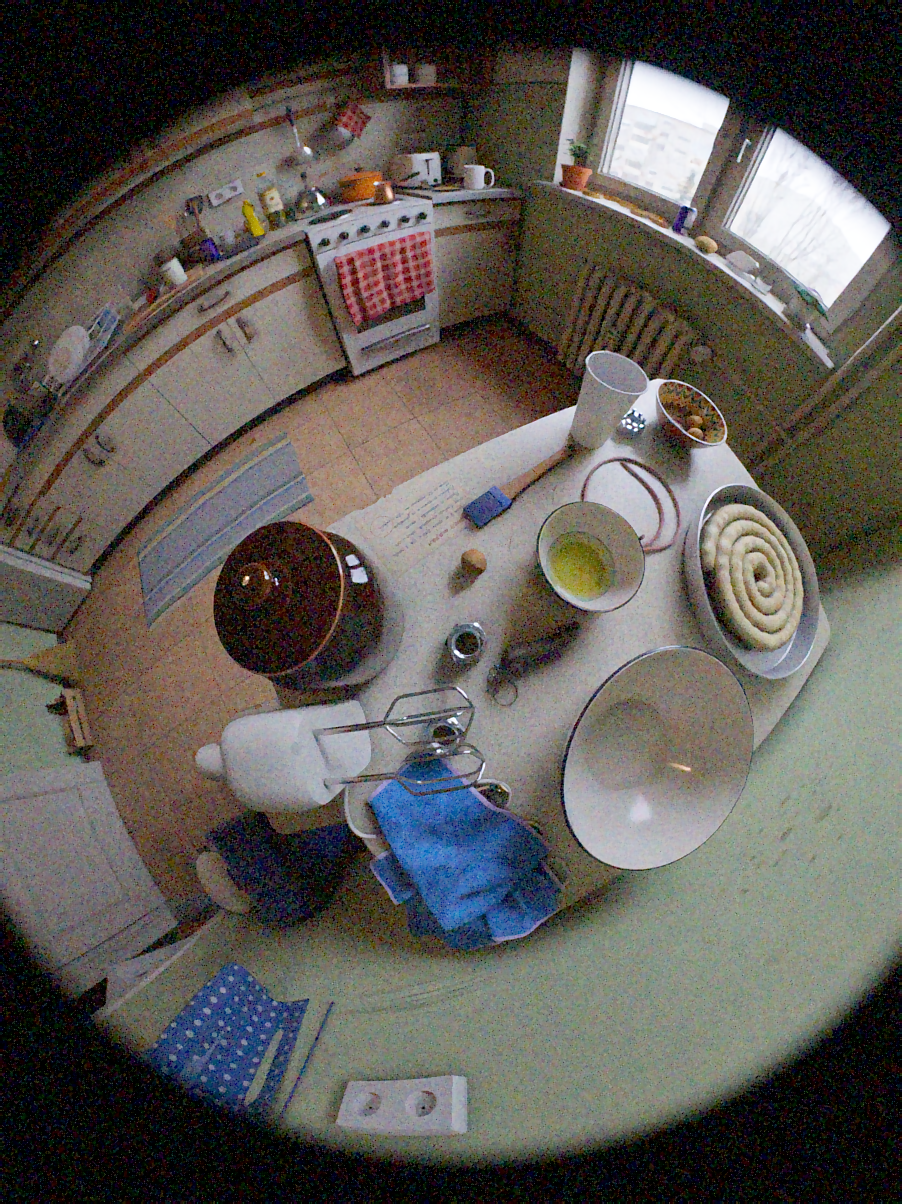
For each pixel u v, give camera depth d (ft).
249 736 0.651
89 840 2.062
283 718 0.697
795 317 1.181
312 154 1.285
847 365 1.015
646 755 1.201
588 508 1.254
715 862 0.837
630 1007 0.429
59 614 3.310
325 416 4.454
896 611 0.870
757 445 2.475
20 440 1.410
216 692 3.592
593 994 0.555
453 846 1.101
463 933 0.991
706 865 0.857
